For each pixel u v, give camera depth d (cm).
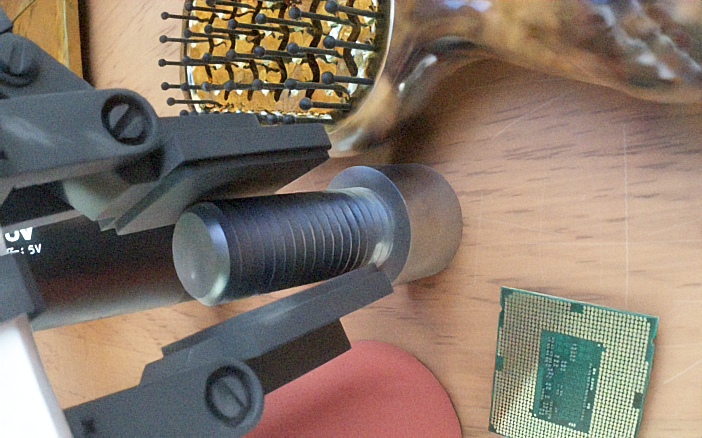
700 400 10.1
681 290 10.4
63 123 7.8
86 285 16.9
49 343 42.7
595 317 11.4
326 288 10.3
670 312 10.6
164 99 24.3
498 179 13.3
